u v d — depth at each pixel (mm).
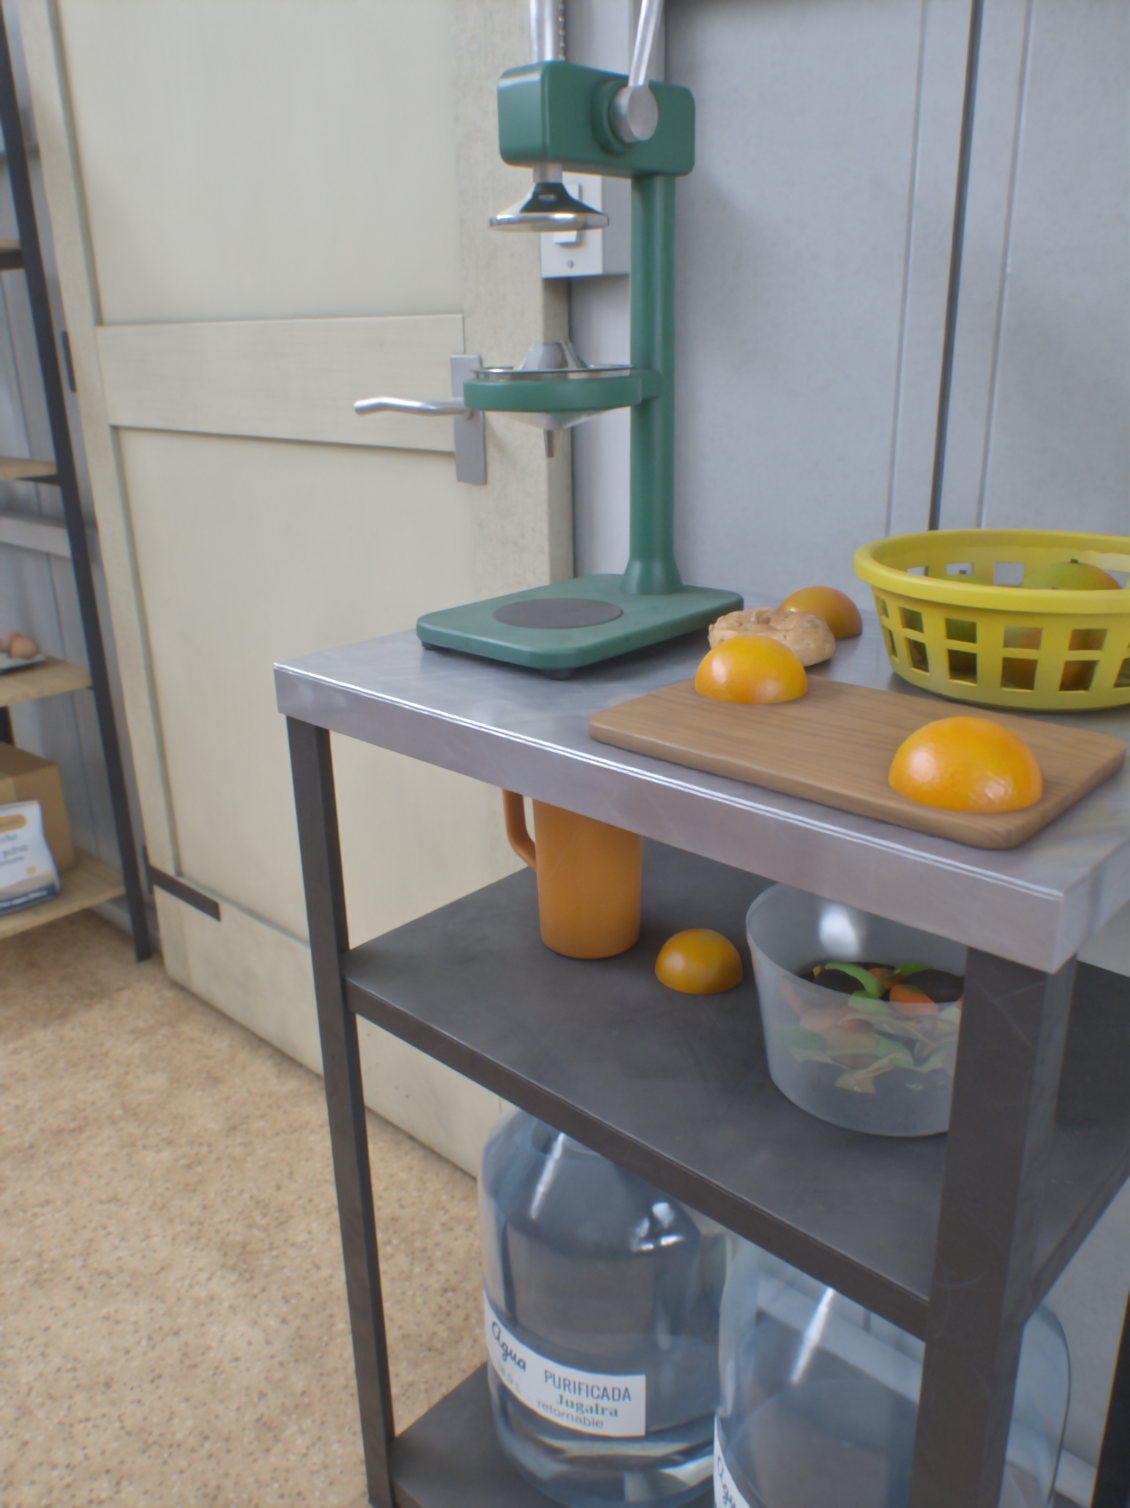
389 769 1541
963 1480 648
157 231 1580
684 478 1195
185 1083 1876
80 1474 1235
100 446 1813
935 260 967
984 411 972
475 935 1029
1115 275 879
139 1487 1220
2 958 2266
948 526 1019
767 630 851
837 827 587
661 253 908
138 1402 1317
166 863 2042
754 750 659
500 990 943
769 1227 705
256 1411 1303
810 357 1066
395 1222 1574
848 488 1074
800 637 838
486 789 1394
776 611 898
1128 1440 1059
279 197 1389
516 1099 847
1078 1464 1173
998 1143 575
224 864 1926
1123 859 569
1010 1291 603
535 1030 888
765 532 1147
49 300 1992
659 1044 867
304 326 1399
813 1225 691
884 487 1050
